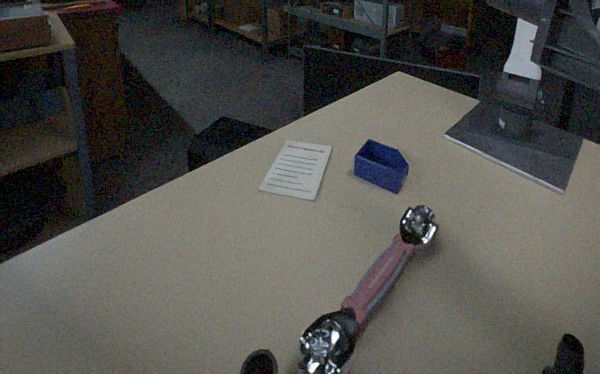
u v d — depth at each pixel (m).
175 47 3.474
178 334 0.343
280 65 3.058
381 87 0.936
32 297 0.374
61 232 1.156
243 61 3.132
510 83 0.652
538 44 0.326
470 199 0.535
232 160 0.613
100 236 0.452
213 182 0.557
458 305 0.378
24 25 0.946
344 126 0.735
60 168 1.392
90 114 1.641
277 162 0.605
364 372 0.317
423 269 0.418
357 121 0.757
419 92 0.911
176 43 3.604
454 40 3.991
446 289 0.395
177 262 0.419
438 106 0.836
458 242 0.457
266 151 0.641
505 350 0.337
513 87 0.646
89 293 0.380
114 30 1.665
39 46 0.989
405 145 0.672
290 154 0.629
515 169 0.598
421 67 1.557
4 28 0.916
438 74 1.529
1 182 1.305
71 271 0.404
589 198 0.544
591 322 0.364
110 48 1.662
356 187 0.554
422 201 0.528
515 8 0.391
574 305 0.381
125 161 1.709
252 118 2.148
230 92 2.500
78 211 1.245
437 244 0.453
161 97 2.394
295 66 3.043
